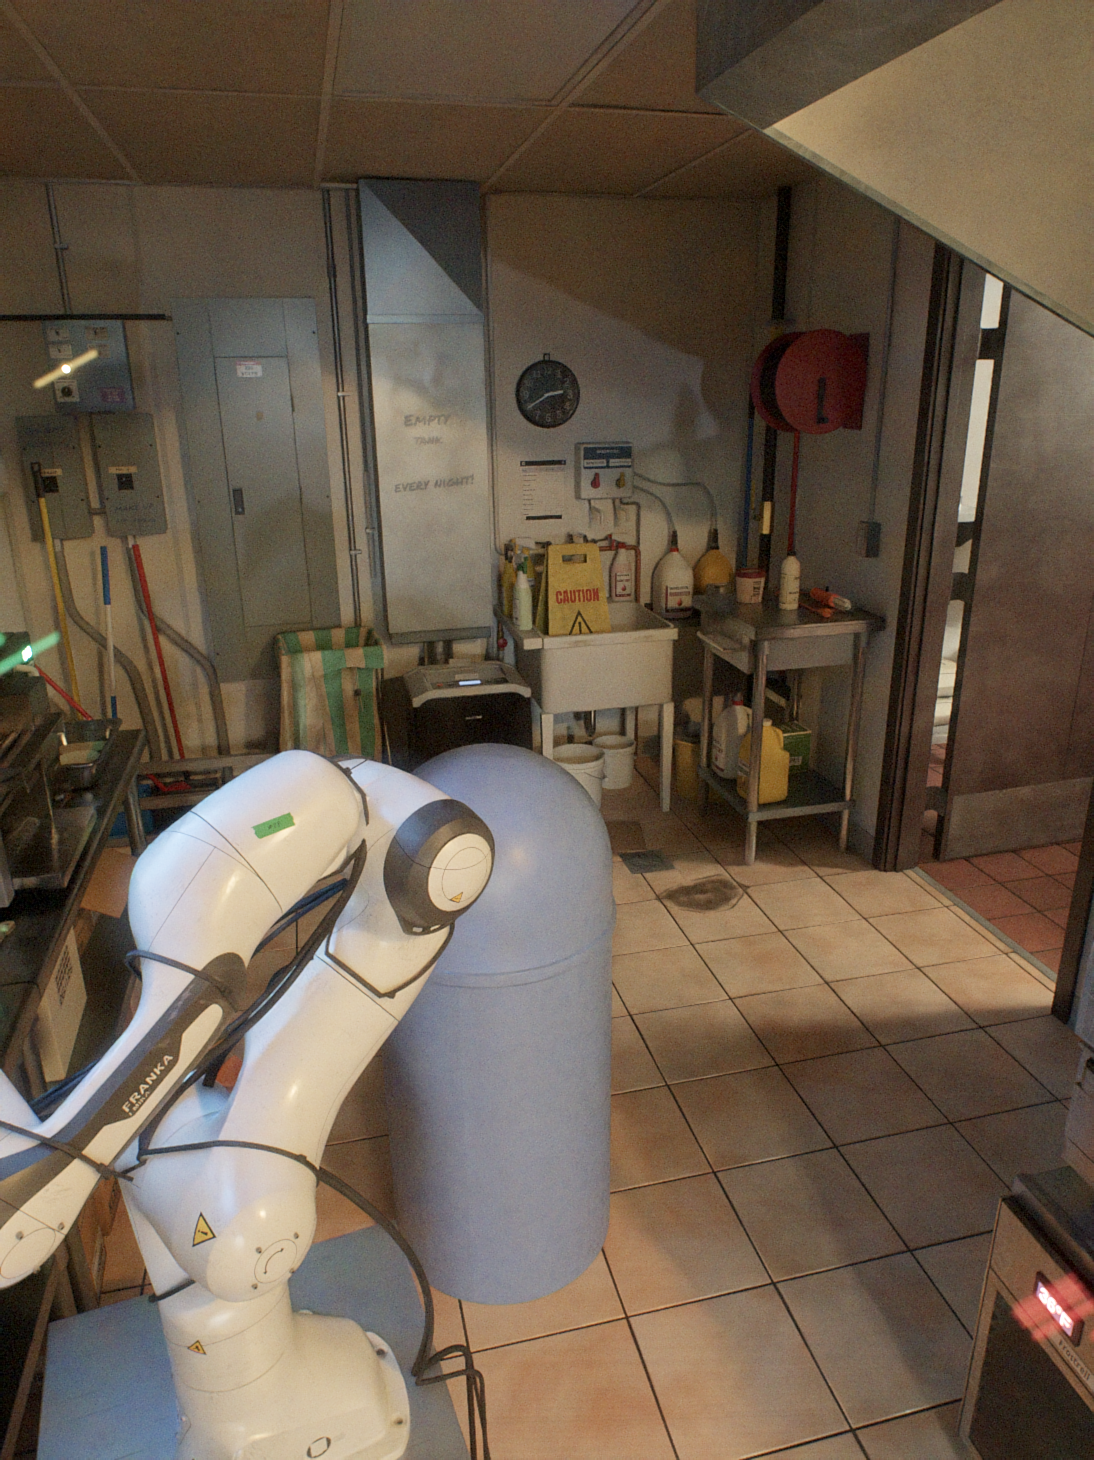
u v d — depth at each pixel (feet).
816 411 10.997
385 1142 7.642
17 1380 4.289
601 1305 6.255
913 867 11.789
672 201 13.003
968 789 11.639
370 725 12.497
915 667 10.905
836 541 12.119
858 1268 6.488
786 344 11.210
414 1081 5.875
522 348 13.145
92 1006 6.926
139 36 6.652
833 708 12.565
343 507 13.246
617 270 13.116
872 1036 8.797
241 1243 2.418
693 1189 7.155
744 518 14.189
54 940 5.085
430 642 13.543
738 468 14.390
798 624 10.917
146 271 11.830
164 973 2.250
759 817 11.698
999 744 11.554
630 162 10.856
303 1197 2.559
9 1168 1.972
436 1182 6.044
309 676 11.831
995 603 10.913
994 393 10.165
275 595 12.920
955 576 10.934
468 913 5.337
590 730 13.712
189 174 11.022
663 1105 7.999
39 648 12.893
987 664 11.144
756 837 12.674
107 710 13.350
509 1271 6.169
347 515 13.204
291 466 12.463
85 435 12.234
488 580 13.195
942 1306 6.207
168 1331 2.782
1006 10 4.349
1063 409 10.376
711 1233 6.779
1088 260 4.818
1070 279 4.827
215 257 11.957
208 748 13.842
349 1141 7.670
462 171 11.135
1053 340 10.089
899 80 4.337
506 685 11.783
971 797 11.685
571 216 12.768
